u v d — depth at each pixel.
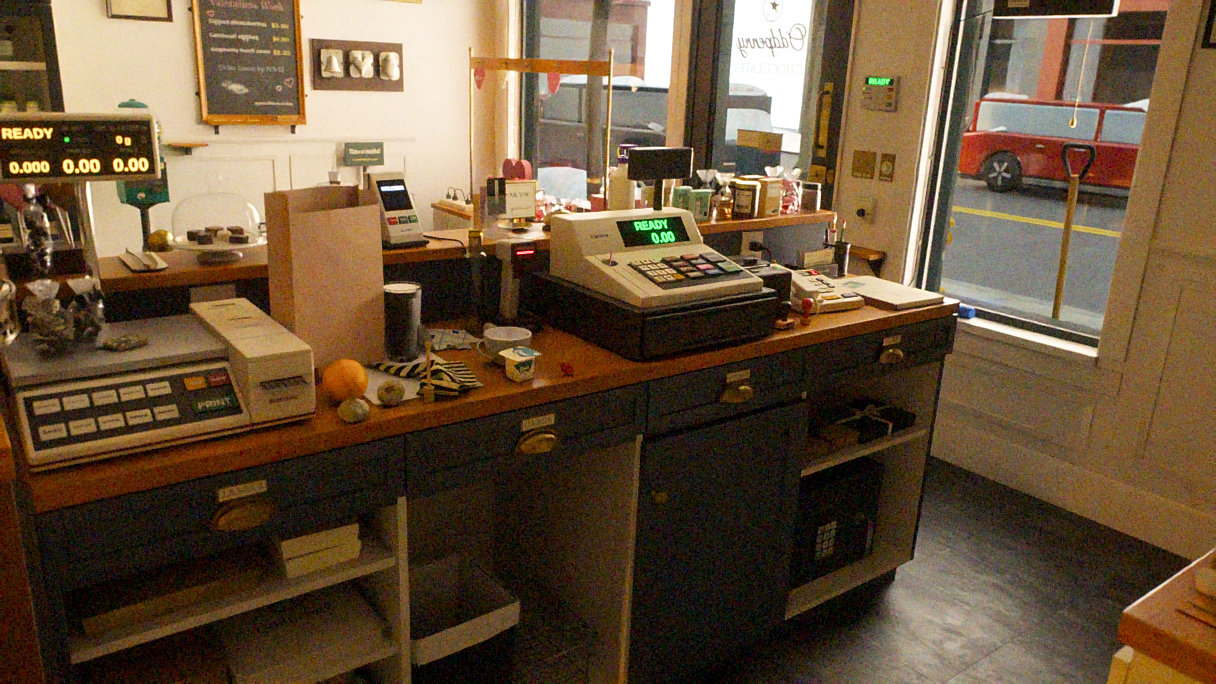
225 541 1.391
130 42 4.819
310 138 5.504
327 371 1.548
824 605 2.603
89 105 4.779
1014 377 3.439
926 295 2.463
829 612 2.629
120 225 5.014
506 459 1.681
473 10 5.946
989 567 2.916
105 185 4.919
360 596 1.758
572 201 5.265
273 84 5.304
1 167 1.415
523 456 1.703
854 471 2.585
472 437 1.631
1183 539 3.028
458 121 6.084
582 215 2.076
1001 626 2.600
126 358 1.397
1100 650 2.509
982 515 3.267
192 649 1.560
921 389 2.618
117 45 4.786
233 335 1.488
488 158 6.293
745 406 2.056
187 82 5.033
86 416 1.310
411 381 1.682
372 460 1.519
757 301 2.002
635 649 2.041
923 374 2.605
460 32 5.930
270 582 1.531
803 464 2.345
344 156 5.669
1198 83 2.816
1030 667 2.422
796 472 2.239
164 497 1.318
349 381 1.531
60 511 1.238
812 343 2.145
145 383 1.384
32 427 1.269
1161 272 2.978
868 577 2.615
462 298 2.100
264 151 5.376
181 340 1.496
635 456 1.912
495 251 2.084
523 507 2.337
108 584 1.442
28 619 1.230
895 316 2.324
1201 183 2.848
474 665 1.855
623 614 2.034
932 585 2.797
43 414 1.288
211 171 5.227
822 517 2.521
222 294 1.763
